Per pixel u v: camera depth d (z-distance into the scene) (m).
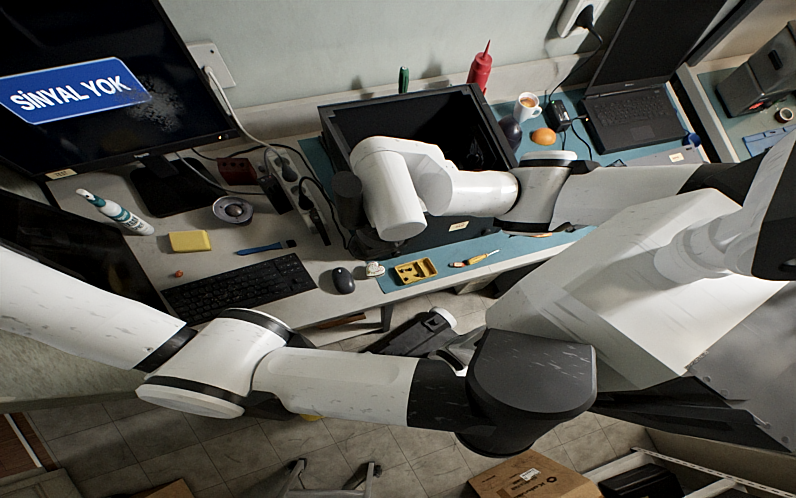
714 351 0.217
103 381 0.544
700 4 0.686
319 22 0.534
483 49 0.681
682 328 0.219
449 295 1.654
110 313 0.192
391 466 1.569
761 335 0.222
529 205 0.399
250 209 0.664
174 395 0.190
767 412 0.213
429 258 0.767
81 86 0.440
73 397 0.486
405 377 0.216
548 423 0.175
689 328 0.220
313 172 0.733
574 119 0.848
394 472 1.570
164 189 0.669
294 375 0.225
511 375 0.195
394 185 0.294
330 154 0.662
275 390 0.226
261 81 0.600
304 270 0.705
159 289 0.671
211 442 1.443
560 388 0.184
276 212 0.716
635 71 0.796
